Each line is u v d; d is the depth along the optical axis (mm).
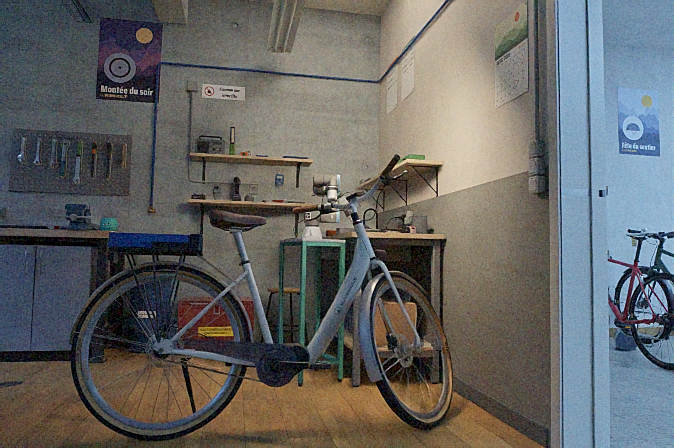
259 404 2581
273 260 4410
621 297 5097
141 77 4282
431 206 3370
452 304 2995
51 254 3451
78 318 2108
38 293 3418
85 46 4209
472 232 2773
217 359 2114
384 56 4596
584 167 2049
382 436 2154
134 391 2770
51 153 4085
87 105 4182
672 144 5348
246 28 4497
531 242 2215
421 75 3637
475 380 2679
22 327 3384
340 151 4598
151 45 4316
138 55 4288
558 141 2039
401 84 4083
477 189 2732
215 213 2207
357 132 4643
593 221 2027
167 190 4268
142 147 4249
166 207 4257
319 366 2075
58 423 2226
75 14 4209
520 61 2342
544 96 2154
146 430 2046
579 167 2044
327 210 2590
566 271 2001
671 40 5145
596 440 1966
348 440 2100
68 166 4105
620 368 3581
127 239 2144
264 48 4518
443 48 3254
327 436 2142
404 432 2208
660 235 4554
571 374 1976
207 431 2173
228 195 4369
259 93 4482
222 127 4396
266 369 2165
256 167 4434
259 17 4527
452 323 2986
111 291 2124
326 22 4652
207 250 4302
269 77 4510
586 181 2046
